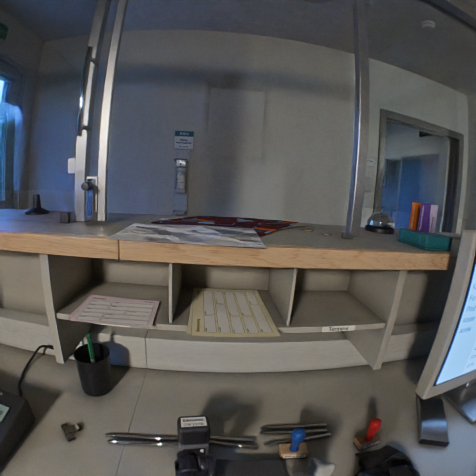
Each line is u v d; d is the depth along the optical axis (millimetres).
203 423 378
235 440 426
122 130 2152
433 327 680
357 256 434
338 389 576
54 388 492
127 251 408
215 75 2114
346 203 2394
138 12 1691
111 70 463
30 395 449
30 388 469
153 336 617
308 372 646
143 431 431
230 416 494
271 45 2084
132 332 622
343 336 657
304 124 2239
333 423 469
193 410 503
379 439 394
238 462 367
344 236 539
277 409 517
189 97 2138
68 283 500
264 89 2162
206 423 378
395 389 554
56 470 297
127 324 440
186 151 2209
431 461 322
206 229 514
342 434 437
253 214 2360
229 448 412
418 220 538
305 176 2326
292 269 471
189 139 2192
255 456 395
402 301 696
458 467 284
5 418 322
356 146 550
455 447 334
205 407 515
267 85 2156
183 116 2167
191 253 415
